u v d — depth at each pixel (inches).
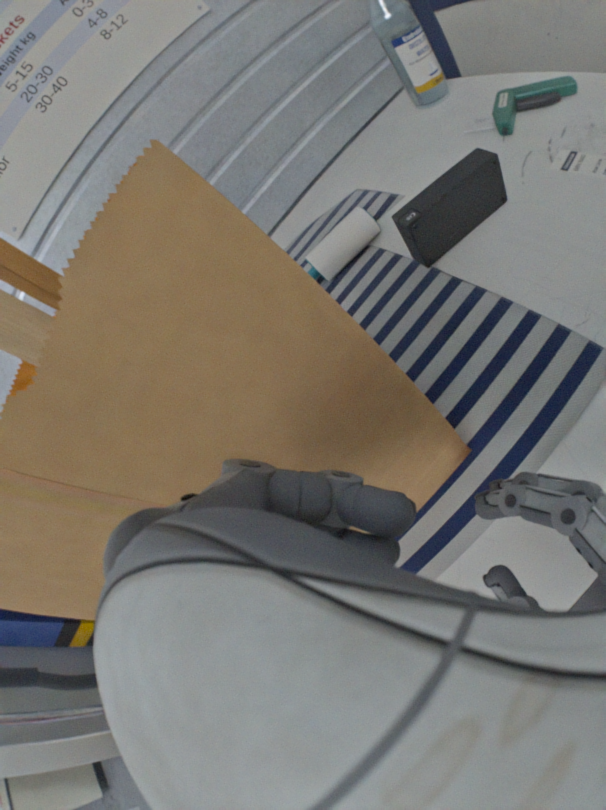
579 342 8.76
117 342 3.24
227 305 3.71
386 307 14.31
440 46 19.68
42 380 2.89
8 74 8.63
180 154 17.28
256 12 13.49
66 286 2.67
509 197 12.19
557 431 8.43
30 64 9.02
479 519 9.01
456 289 12.40
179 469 4.51
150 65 12.89
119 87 12.65
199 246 3.18
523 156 12.33
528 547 7.92
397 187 17.12
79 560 4.43
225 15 12.84
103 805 54.75
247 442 4.97
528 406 9.24
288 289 3.99
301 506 3.55
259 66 16.14
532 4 11.31
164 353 3.61
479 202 11.77
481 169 10.56
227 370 4.17
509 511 5.16
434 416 7.43
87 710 12.07
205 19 12.50
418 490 9.35
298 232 21.70
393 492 3.52
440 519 9.75
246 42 14.64
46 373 2.89
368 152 20.68
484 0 13.18
